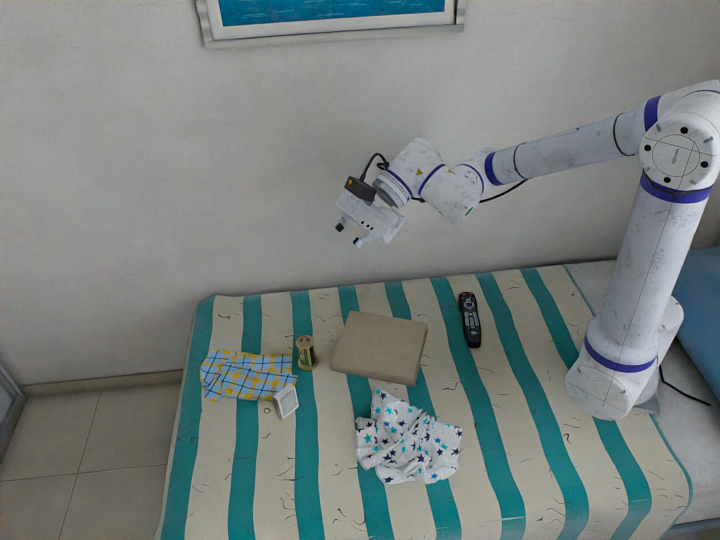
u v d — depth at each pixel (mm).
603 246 2004
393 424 1420
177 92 1451
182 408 1535
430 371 1597
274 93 1484
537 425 1452
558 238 1953
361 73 1475
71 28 1314
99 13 1300
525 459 1380
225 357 1656
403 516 1281
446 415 1485
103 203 1649
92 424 2089
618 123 1092
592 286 1845
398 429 1417
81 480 1917
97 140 1514
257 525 1271
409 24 1395
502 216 1858
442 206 1338
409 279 2004
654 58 1536
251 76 1446
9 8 1267
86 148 1526
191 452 1421
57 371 2121
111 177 1595
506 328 1713
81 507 1842
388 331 1664
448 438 1430
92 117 1469
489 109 1588
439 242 1903
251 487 1346
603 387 1231
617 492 1312
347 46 1422
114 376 2173
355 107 1538
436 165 1345
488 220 1862
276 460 1399
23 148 1503
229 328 1747
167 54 1383
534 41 1468
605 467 1353
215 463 1397
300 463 1391
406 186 1352
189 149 1565
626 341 1156
